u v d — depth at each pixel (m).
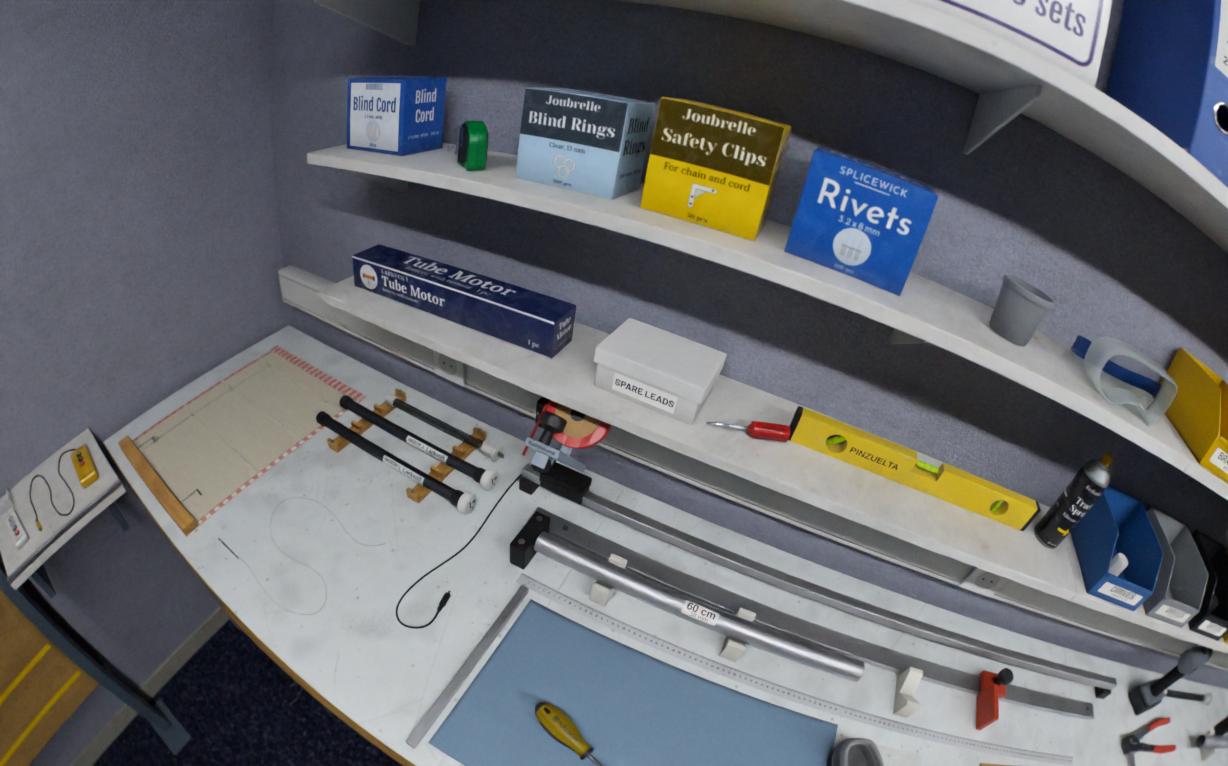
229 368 1.110
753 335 0.805
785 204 0.681
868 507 0.649
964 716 0.673
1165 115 0.253
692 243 0.555
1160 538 0.532
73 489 0.619
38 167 0.446
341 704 0.575
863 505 0.651
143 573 0.972
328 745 1.124
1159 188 0.360
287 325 1.334
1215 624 0.418
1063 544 0.627
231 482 0.833
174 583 1.094
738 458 0.692
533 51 0.696
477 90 0.766
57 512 0.560
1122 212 0.453
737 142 0.531
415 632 0.705
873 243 0.524
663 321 0.858
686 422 0.734
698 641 0.784
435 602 0.758
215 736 0.992
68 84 0.428
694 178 0.572
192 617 1.177
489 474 0.954
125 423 0.865
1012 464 0.708
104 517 0.828
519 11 0.665
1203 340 0.445
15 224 0.438
